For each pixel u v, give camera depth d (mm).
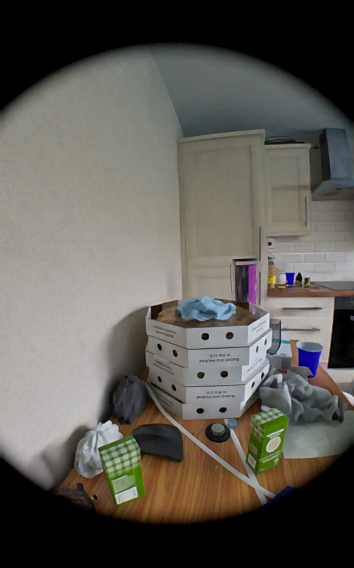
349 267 1906
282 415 387
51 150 390
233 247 1603
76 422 457
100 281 577
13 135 301
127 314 739
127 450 326
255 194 1512
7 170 301
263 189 1495
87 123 498
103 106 564
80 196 490
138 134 832
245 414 561
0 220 297
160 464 418
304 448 420
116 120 646
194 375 548
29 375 345
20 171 325
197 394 548
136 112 805
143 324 888
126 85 702
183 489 356
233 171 1532
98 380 557
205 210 1617
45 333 387
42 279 383
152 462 423
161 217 1164
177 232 1580
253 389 582
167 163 1300
